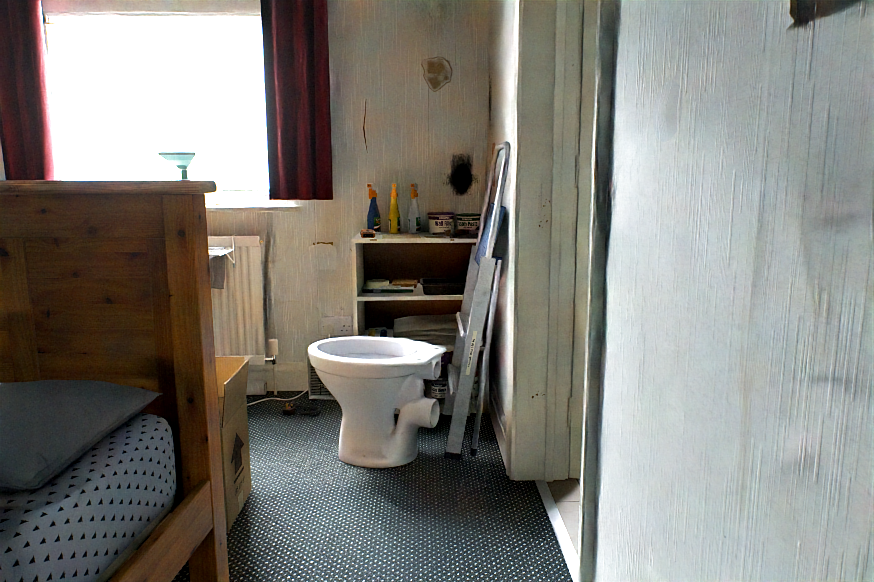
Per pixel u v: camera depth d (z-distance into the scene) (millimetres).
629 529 972
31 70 2816
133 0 2959
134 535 1266
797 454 535
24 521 1002
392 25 2880
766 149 579
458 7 2874
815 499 511
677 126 778
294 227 3018
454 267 3042
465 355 2279
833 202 486
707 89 697
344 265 3054
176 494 1566
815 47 506
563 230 2048
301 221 3014
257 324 3005
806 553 524
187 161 2924
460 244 3024
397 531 1872
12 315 1516
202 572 1558
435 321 2845
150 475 1324
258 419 2756
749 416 613
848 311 470
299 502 2043
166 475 1392
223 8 2974
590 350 1118
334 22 2872
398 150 2971
